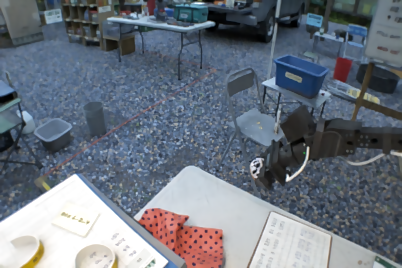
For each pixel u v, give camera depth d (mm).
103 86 3357
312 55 3748
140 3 5746
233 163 2158
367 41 1912
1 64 4210
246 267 631
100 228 373
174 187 862
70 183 447
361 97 2107
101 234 365
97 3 4292
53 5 7962
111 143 2290
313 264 628
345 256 651
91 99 3017
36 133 2120
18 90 3212
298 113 520
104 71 3830
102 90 3228
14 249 323
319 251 661
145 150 2235
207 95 3209
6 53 4845
